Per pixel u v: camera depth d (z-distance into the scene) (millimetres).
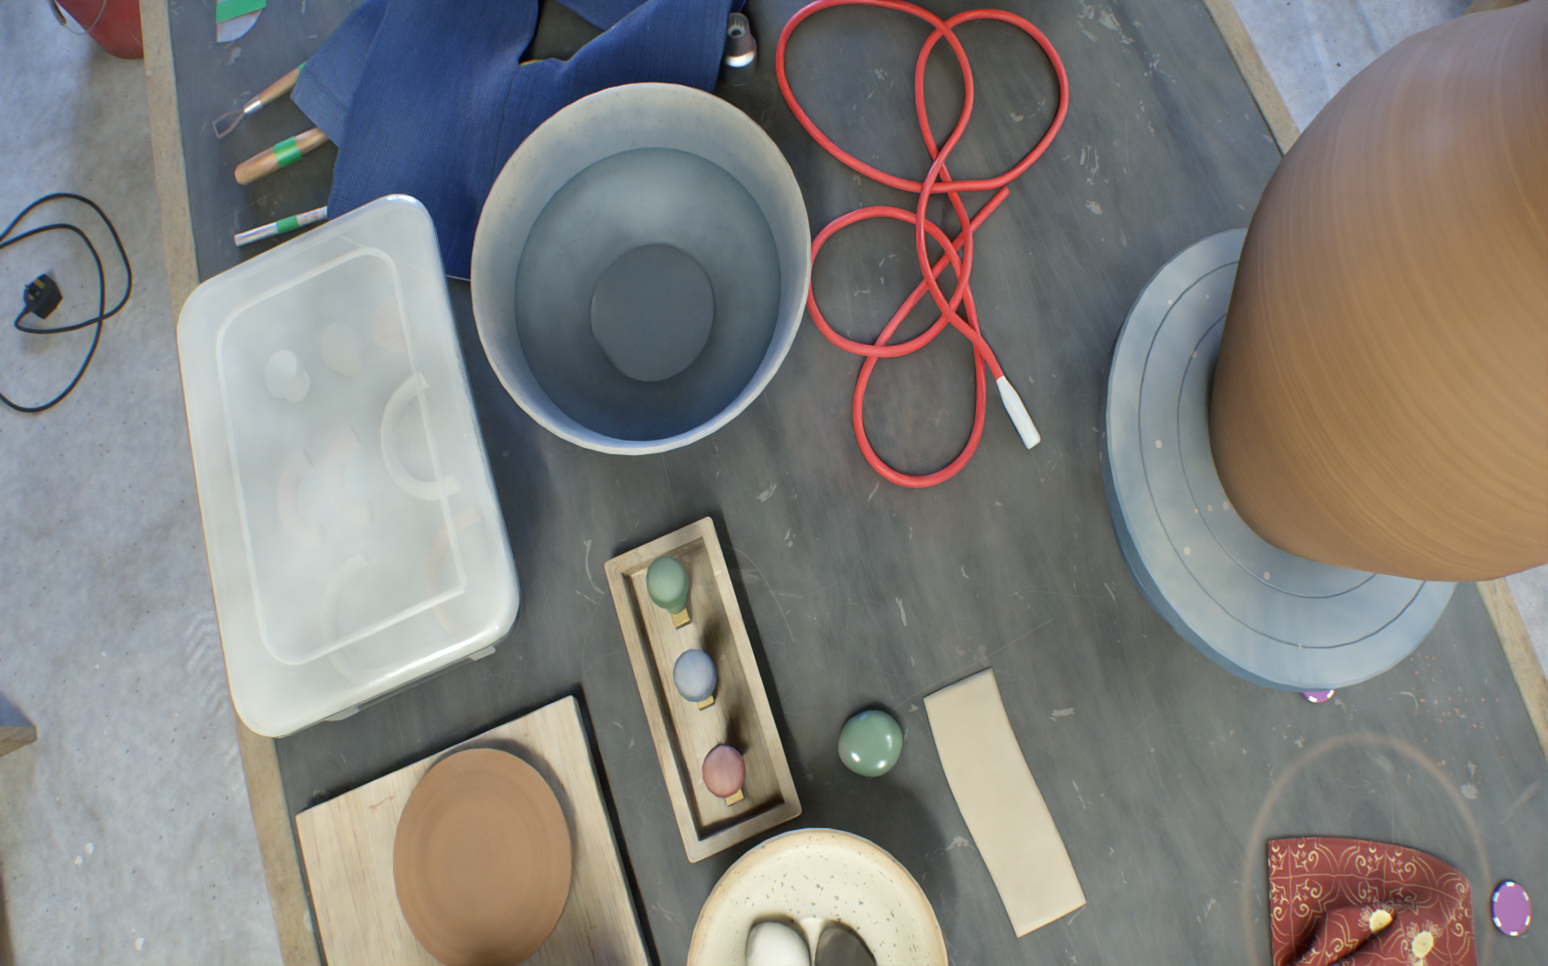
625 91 626
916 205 707
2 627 1415
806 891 582
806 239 599
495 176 693
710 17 693
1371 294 342
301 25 751
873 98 728
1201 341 569
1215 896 596
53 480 1471
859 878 570
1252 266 419
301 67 728
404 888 566
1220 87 733
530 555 649
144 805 1353
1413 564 395
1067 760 617
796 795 593
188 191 717
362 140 712
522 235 638
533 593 643
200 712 1386
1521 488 328
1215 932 591
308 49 745
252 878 1331
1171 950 589
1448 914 570
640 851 606
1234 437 479
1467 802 607
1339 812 607
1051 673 630
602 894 583
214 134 728
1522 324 302
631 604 634
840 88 730
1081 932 593
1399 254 331
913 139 720
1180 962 587
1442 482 346
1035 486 658
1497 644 631
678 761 612
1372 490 375
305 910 595
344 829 590
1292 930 587
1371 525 389
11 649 1406
